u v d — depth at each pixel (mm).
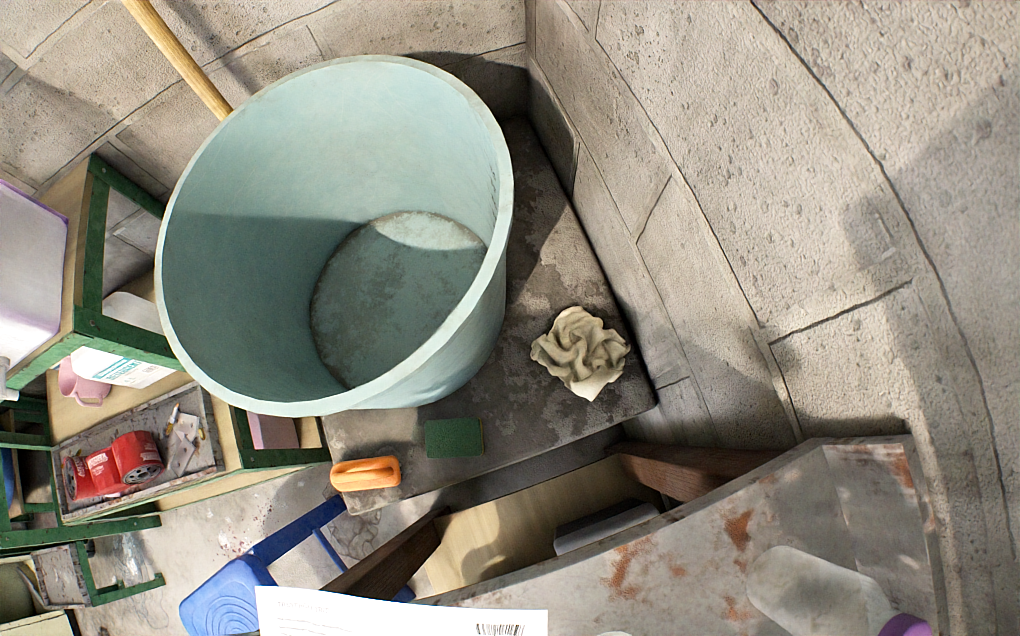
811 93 208
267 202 606
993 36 85
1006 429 134
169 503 1050
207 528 1097
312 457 998
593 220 756
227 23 451
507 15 636
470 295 393
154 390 757
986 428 148
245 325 567
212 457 692
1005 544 131
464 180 647
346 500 715
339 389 709
